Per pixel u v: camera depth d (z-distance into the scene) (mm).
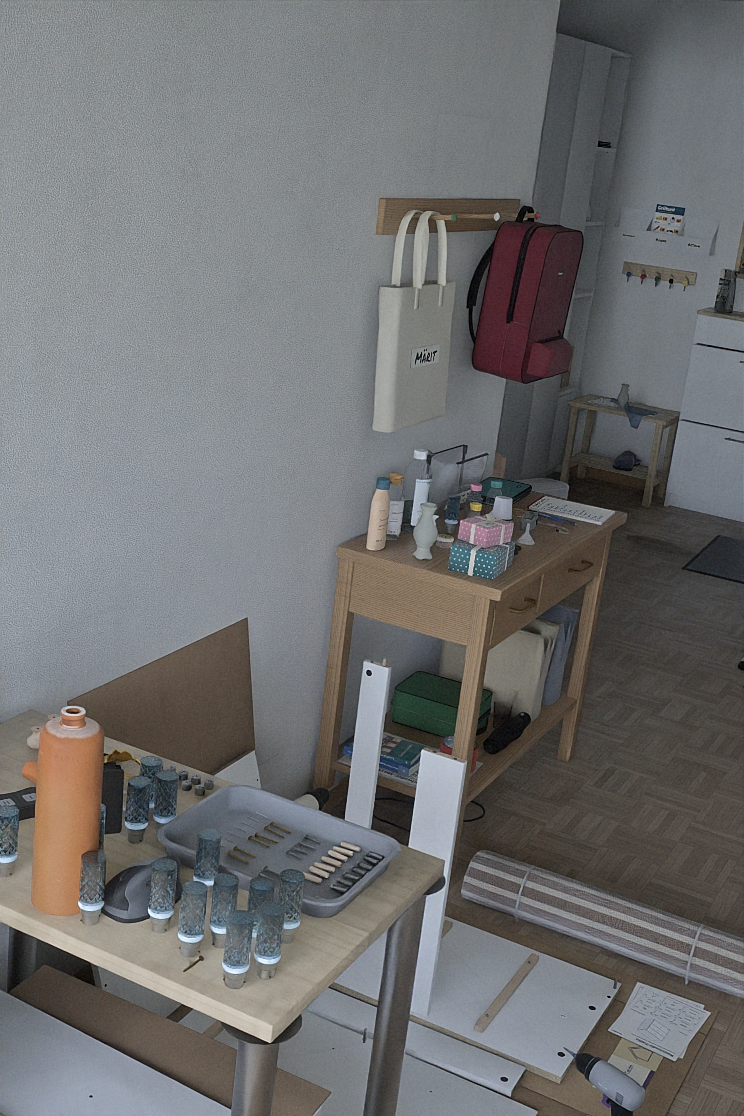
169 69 2361
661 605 5604
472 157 3507
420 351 3279
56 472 2351
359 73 2919
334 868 1966
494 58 3483
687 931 3079
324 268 2984
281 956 1768
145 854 1964
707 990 3073
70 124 2178
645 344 7257
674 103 6926
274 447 2978
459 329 3691
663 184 7037
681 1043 2868
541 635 3866
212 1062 2208
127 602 2629
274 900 1878
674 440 7245
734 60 6752
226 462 2821
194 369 2641
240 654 3030
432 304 3294
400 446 3539
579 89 6391
